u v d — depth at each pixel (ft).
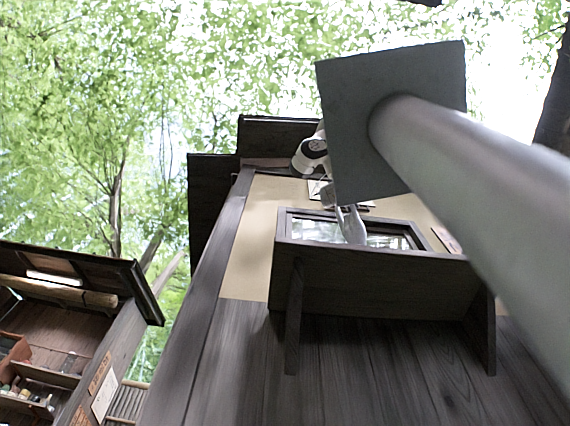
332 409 2.249
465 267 2.867
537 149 0.871
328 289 2.953
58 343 8.686
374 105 2.169
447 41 1.962
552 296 0.574
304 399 2.303
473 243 0.910
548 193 0.686
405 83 2.098
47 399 6.632
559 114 7.027
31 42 9.522
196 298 3.043
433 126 1.358
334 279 2.900
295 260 2.770
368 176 2.408
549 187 0.695
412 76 2.076
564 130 7.452
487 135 1.058
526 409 2.283
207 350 2.592
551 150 7.580
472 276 2.920
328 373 2.545
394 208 5.828
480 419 2.211
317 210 5.203
